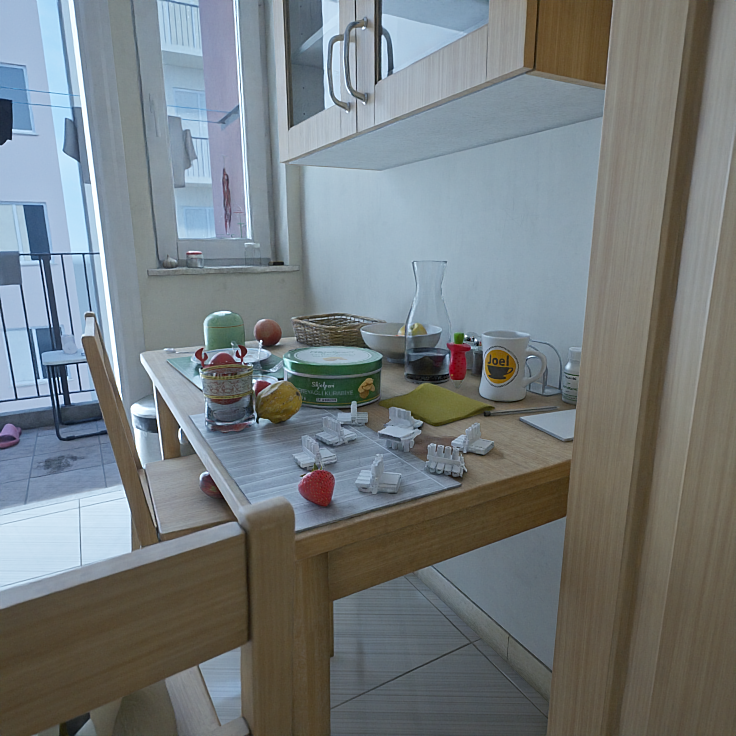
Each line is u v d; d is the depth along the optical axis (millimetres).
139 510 1041
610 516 521
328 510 569
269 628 338
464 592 1459
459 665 1313
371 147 1190
